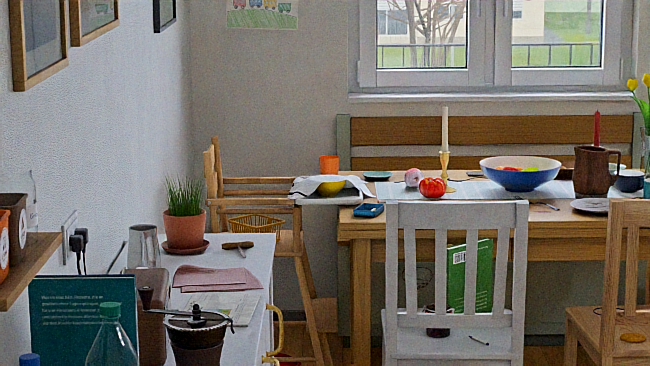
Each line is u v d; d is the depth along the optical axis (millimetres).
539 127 5429
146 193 4050
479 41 5463
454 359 3836
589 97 5400
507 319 3801
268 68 5408
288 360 4504
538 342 5262
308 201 4396
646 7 5354
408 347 3881
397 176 4905
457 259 4032
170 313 2386
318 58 5399
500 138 5439
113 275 2332
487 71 5509
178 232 3408
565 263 5159
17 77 2339
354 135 5437
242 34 5379
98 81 3218
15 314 2348
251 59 5400
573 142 5442
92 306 2323
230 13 5360
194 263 3334
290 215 5536
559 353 5179
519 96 5400
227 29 5375
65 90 2812
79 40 2870
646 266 5161
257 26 5369
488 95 5414
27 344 2440
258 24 5368
